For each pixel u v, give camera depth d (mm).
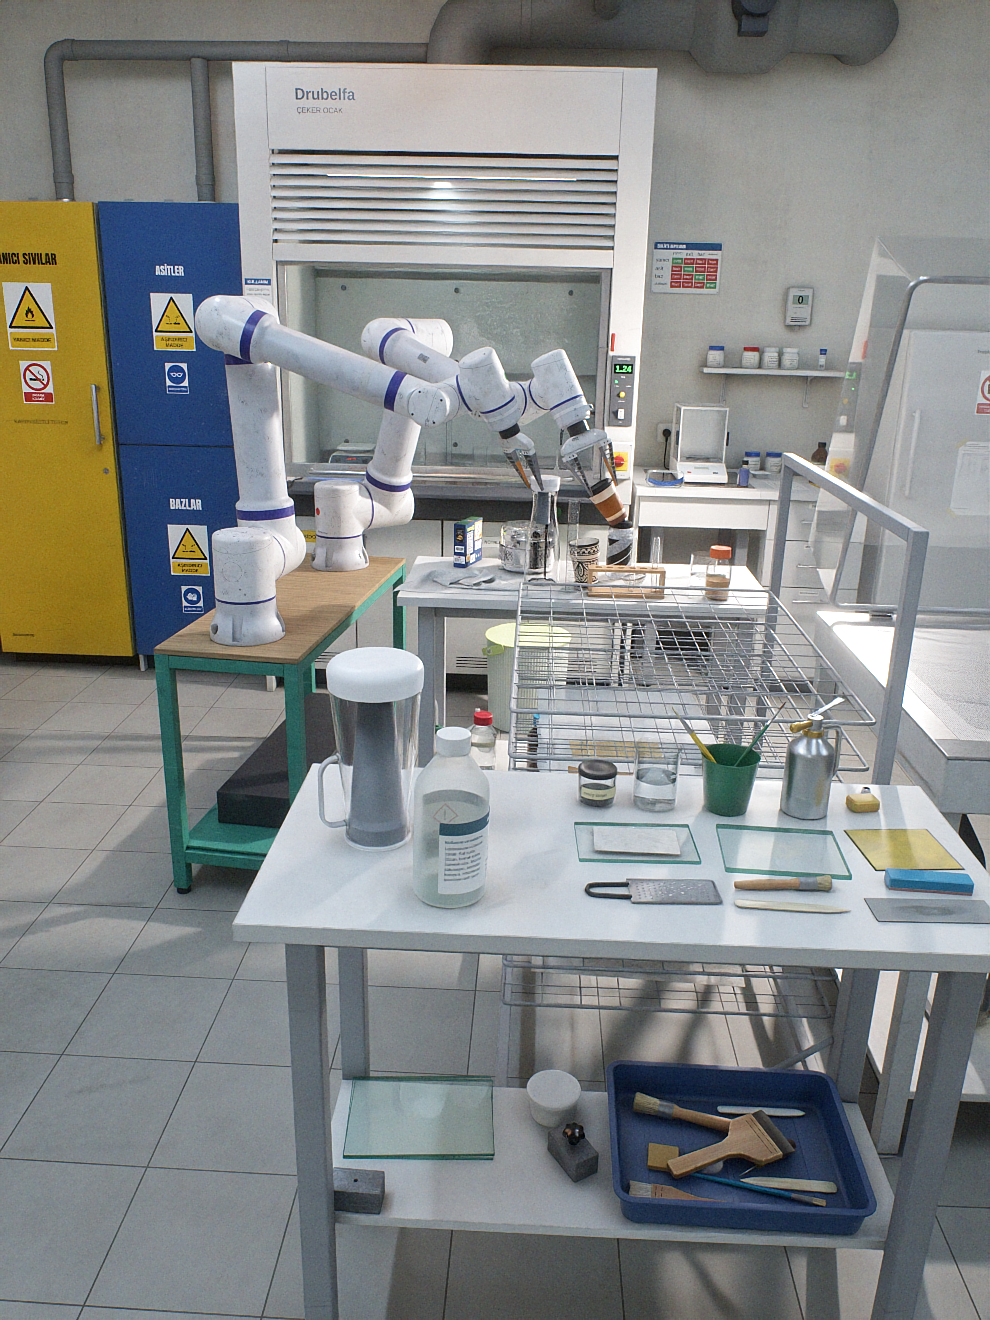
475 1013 2464
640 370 4757
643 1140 1693
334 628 2939
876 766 1766
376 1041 2361
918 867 1444
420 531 4252
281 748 3291
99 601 4574
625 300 3850
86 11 4380
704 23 3990
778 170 4468
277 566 2783
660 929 1287
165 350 4223
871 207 4499
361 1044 1794
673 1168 1613
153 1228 1864
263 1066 2273
